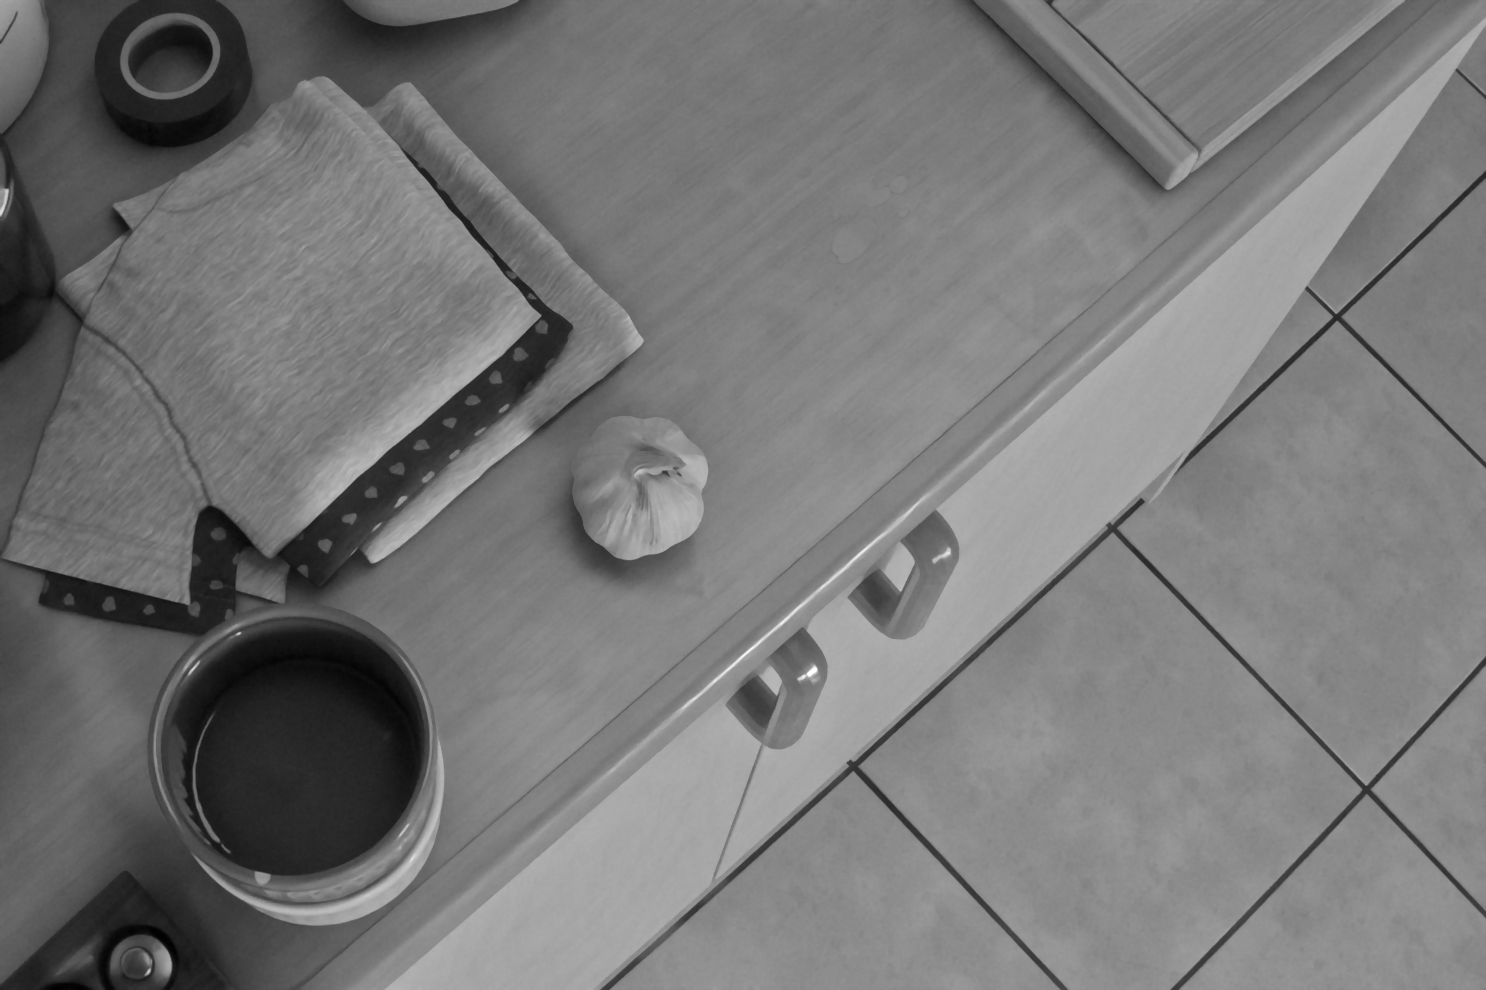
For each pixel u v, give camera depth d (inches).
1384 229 75.75
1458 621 70.50
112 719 29.85
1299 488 71.75
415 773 27.99
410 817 26.18
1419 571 71.03
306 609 27.01
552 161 33.62
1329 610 70.25
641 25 34.66
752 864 65.67
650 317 32.78
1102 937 65.70
